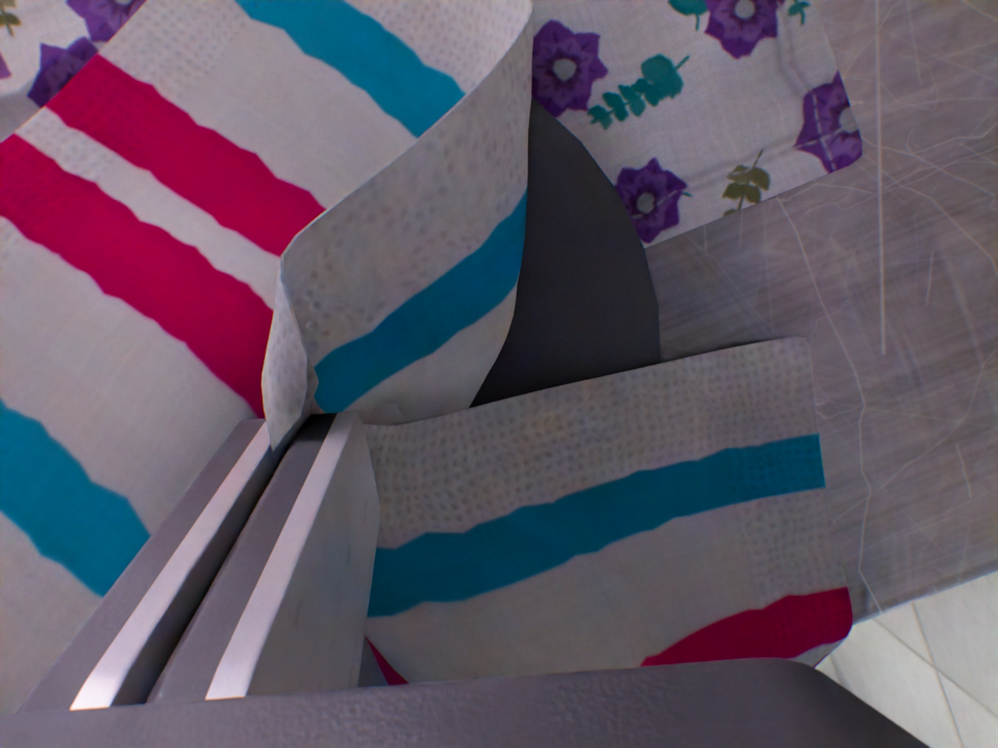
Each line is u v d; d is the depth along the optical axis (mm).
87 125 131
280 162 129
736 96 141
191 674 53
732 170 143
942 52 141
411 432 123
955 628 373
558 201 136
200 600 68
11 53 140
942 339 147
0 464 103
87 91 134
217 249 119
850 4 140
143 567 67
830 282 146
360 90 132
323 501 77
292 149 130
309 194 126
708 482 147
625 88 141
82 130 131
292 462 86
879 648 495
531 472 134
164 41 135
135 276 117
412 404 122
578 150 137
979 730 392
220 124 131
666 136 142
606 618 131
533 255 137
